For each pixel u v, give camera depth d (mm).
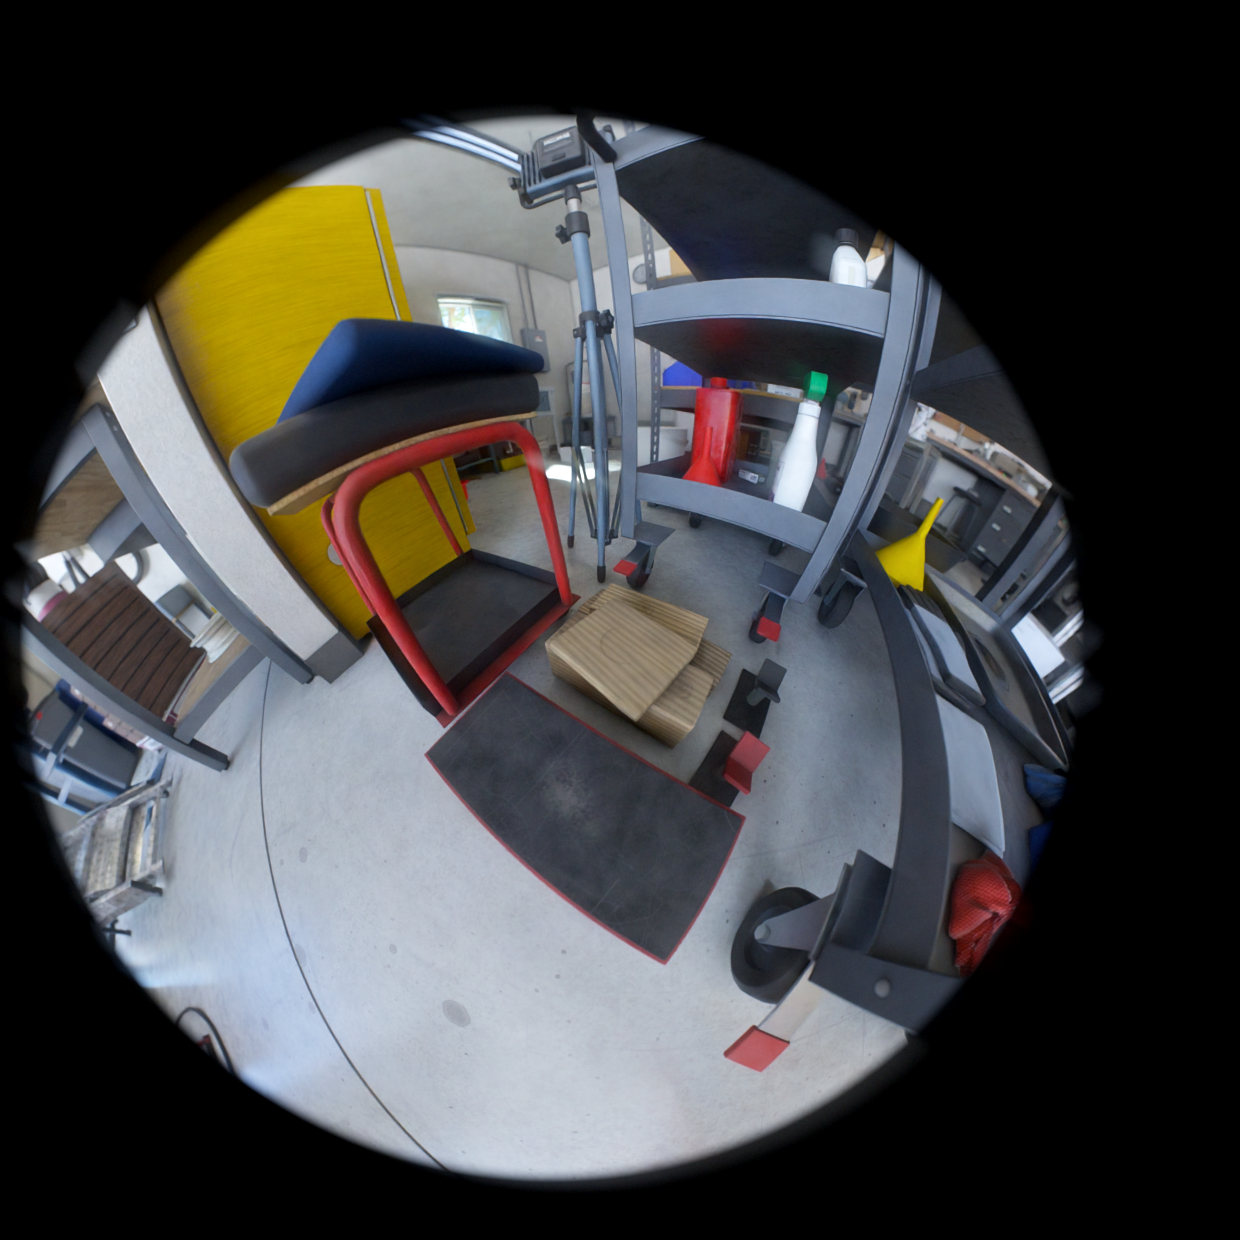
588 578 614
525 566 511
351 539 144
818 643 372
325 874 218
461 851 258
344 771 345
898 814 129
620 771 223
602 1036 82
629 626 339
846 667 319
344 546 145
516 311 1417
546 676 434
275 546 318
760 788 247
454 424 181
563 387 2497
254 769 344
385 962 142
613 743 247
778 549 552
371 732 398
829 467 1240
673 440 961
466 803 222
